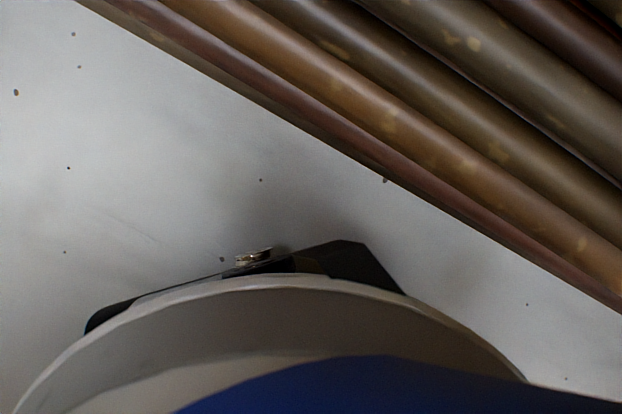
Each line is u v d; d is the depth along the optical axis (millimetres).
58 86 204
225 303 108
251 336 97
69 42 205
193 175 211
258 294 110
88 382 98
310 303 107
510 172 153
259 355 93
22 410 108
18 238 202
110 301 206
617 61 139
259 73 161
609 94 144
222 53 159
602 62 138
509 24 139
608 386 236
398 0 135
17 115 202
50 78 204
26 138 203
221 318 103
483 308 228
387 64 144
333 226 219
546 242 164
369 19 144
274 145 216
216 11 145
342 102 152
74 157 205
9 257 201
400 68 145
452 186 160
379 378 84
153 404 86
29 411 104
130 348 102
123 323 113
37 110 203
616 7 135
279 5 141
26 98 203
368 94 151
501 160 152
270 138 216
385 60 144
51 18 204
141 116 209
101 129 207
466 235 227
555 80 140
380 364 90
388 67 144
